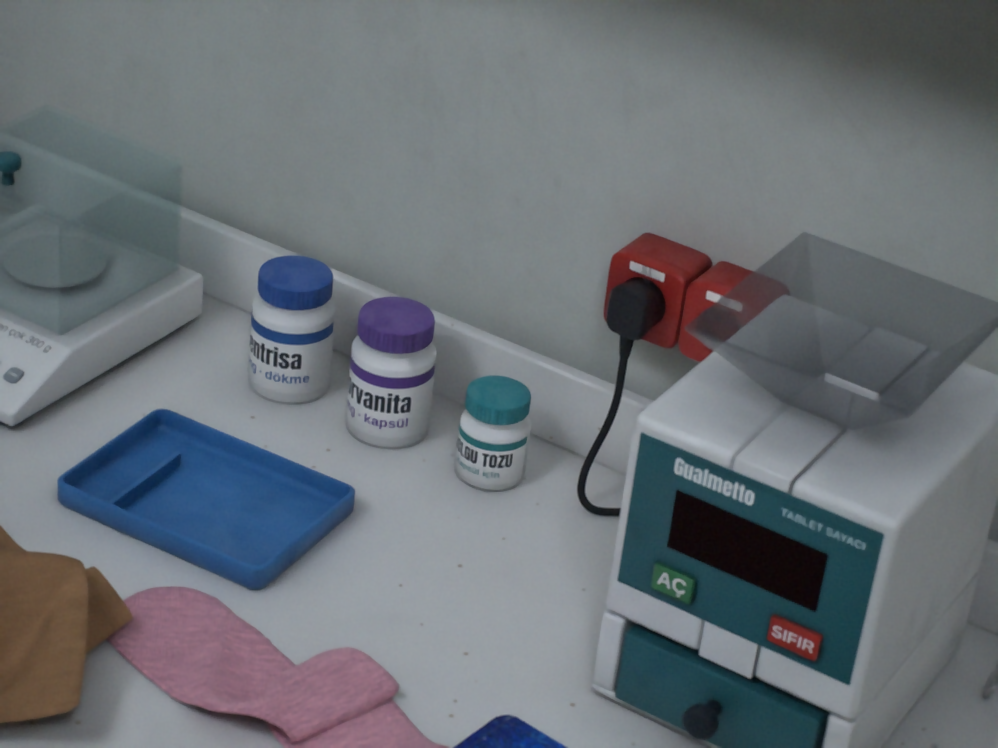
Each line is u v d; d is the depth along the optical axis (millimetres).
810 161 1693
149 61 2014
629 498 1535
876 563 1445
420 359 1839
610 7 1735
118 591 1675
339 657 1602
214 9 1949
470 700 1610
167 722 1559
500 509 1812
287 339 1876
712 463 1484
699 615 1541
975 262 1652
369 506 1798
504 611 1701
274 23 1920
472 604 1704
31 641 1572
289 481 1807
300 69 1924
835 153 1679
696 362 1821
